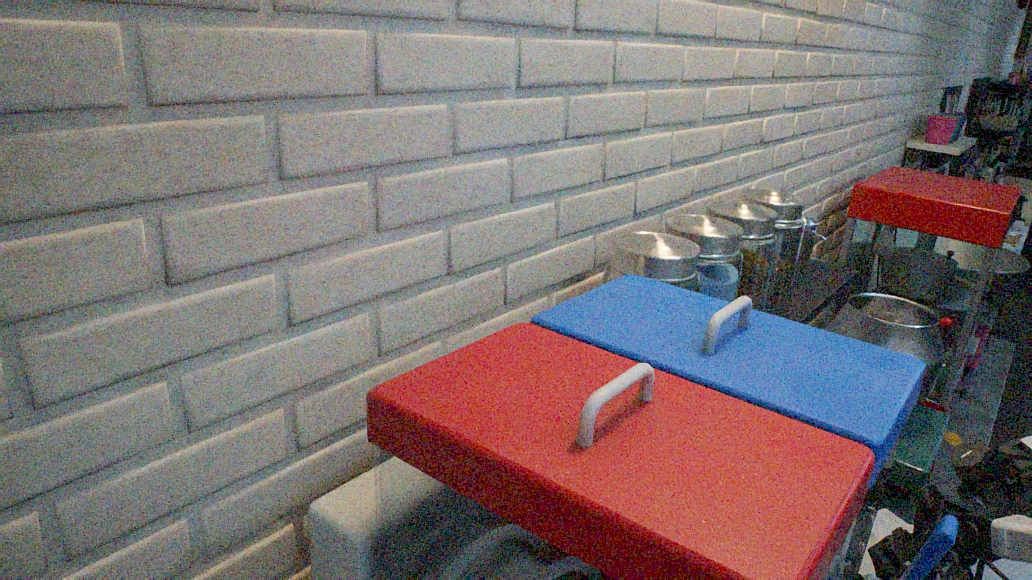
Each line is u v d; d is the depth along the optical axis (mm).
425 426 529
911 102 2771
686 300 805
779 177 1690
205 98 535
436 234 788
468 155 798
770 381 631
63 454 524
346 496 674
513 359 635
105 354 527
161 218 538
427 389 573
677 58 1120
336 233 674
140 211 525
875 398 615
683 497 465
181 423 601
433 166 759
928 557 632
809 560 418
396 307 767
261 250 612
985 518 1068
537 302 992
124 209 515
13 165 447
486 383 590
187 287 572
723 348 690
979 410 2234
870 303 1984
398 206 729
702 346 691
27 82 440
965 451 1271
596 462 496
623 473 486
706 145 1301
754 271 1198
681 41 1124
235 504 664
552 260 991
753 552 420
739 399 608
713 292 1077
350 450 772
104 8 468
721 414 570
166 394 579
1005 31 4879
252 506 682
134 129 501
